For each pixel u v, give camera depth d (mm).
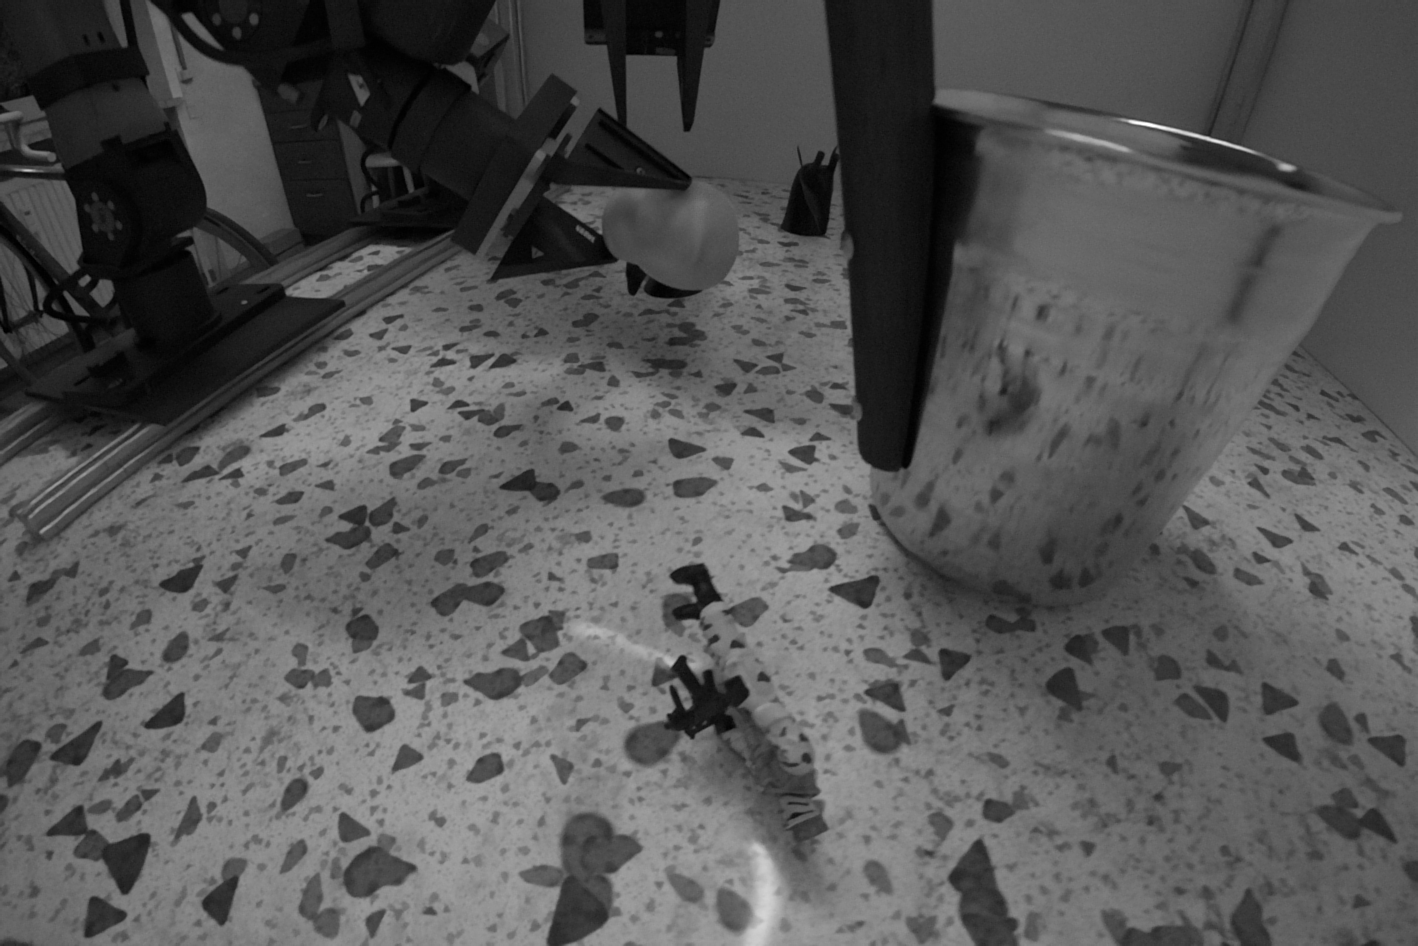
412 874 178
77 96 276
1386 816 187
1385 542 320
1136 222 156
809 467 357
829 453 369
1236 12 631
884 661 254
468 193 333
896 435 264
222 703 218
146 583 263
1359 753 210
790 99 852
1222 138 701
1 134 1529
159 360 371
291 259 577
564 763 214
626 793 206
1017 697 240
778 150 902
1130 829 195
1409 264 424
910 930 172
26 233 1191
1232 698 237
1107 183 154
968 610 277
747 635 263
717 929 172
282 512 309
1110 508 225
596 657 251
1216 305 162
